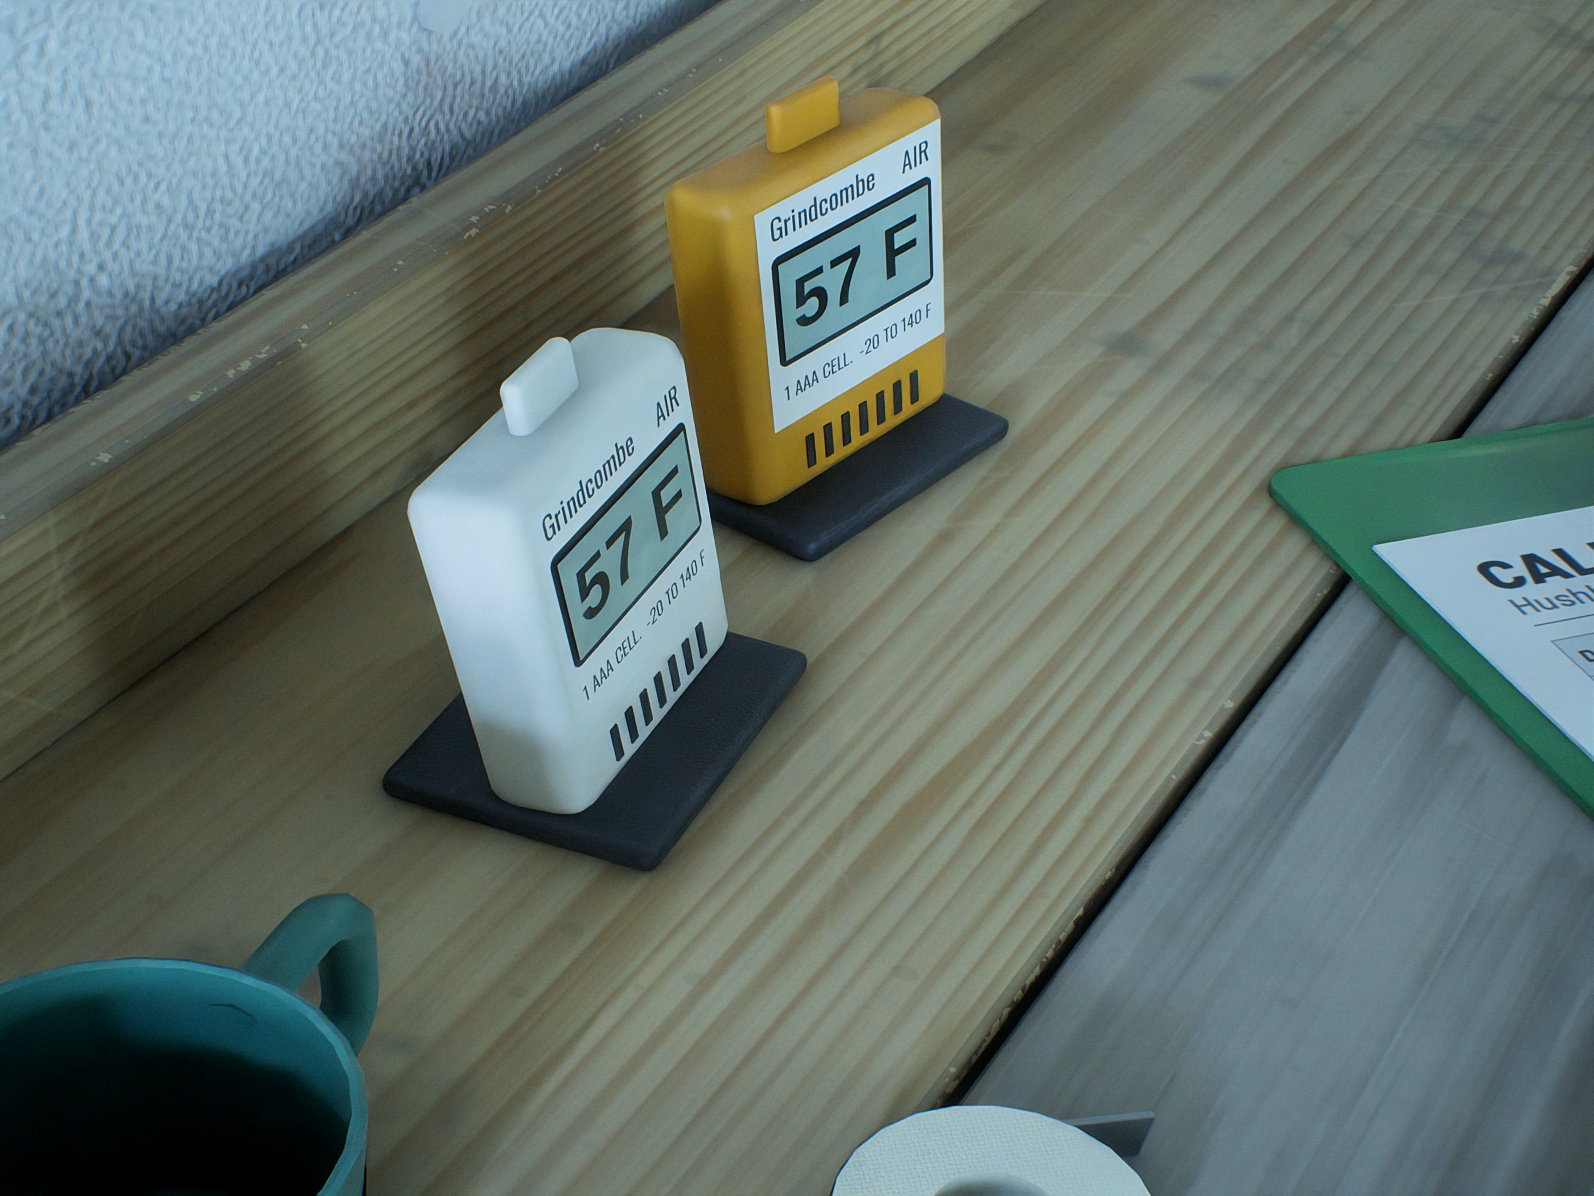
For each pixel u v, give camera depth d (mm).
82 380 449
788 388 494
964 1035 413
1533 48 718
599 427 399
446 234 486
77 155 416
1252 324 595
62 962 414
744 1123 396
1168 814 474
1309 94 689
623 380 408
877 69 633
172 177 442
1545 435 560
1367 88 694
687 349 489
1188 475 544
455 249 487
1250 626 504
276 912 426
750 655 476
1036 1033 415
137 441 427
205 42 431
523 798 435
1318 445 556
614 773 442
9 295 419
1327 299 606
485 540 381
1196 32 715
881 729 472
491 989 415
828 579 508
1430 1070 414
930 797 458
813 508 515
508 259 509
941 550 518
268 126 459
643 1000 415
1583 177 660
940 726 474
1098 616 503
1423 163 662
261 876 432
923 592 506
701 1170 389
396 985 414
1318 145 667
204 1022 340
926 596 505
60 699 446
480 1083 399
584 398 402
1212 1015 421
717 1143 393
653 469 419
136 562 444
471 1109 395
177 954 417
